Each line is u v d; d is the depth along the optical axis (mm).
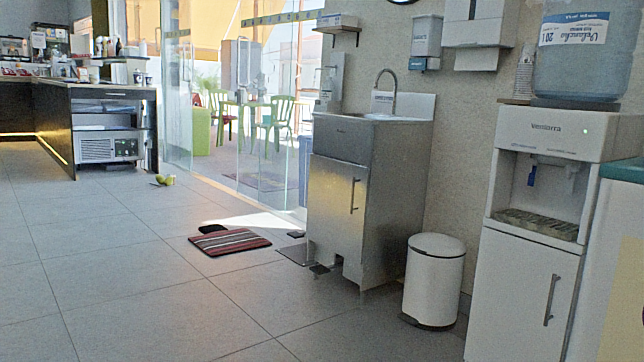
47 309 1890
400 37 2208
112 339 1703
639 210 889
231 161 5585
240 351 1673
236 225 3126
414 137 2012
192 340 1726
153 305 1972
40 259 2386
